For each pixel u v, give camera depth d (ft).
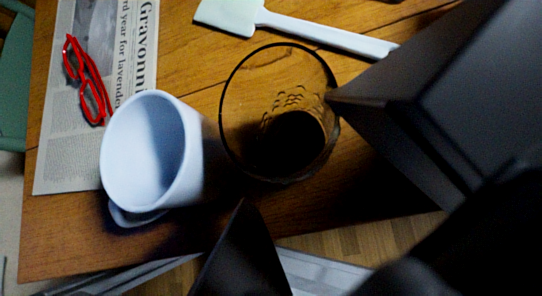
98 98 0.916
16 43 1.987
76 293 1.209
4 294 2.423
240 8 0.866
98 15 1.087
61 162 0.995
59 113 1.048
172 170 0.803
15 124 1.882
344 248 2.906
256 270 0.295
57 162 1.002
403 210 0.649
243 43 0.877
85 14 1.113
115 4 1.069
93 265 0.890
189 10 0.973
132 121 0.617
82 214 0.945
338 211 0.693
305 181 0.733
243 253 0.299
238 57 0.872
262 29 0.865
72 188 0.955
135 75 0.966
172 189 0.495
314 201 0.716
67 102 1.046
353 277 2.391
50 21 1.207
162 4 1.019
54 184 0.985
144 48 0.978
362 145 0.706
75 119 1.016
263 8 0.844
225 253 0.277
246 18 0.855
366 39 0.731
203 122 0.602
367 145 0.702
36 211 1.014
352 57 0.758
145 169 0.685
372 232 2.854
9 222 2.566
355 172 0.698
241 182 0.788
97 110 0.990
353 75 0.748
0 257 2.258
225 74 0.875
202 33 0.935
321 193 0.714
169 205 0.538
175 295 3.387
